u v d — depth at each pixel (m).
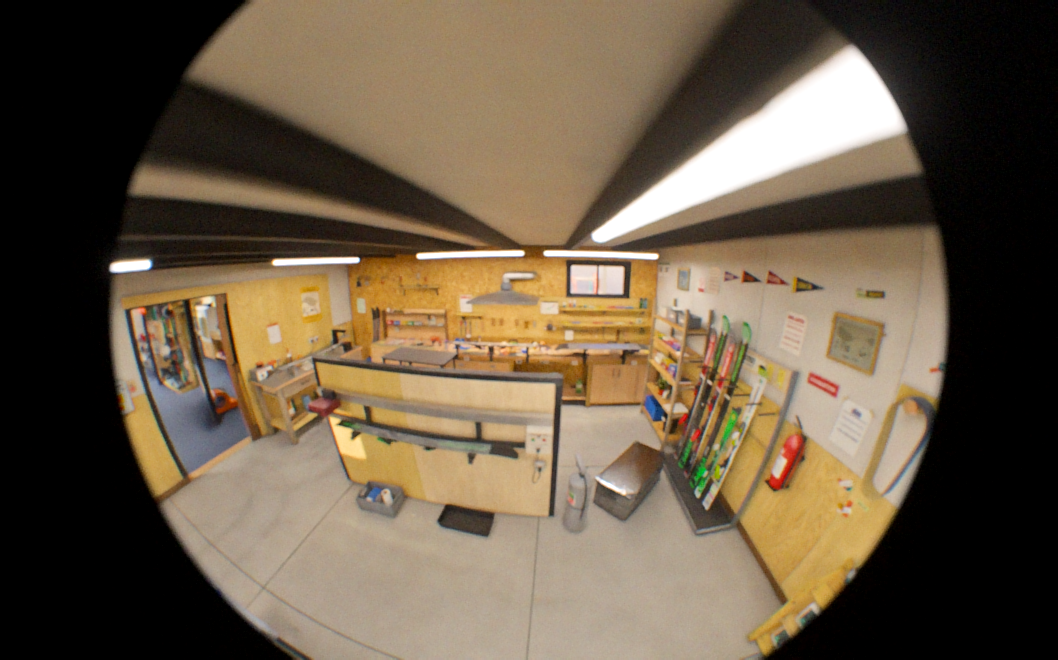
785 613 0.552
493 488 2.033
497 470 1.988
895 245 0.613
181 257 1.086
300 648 0.570
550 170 0.808
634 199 0.600
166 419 2.003
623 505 1.923
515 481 1.995
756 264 1.827
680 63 0.263
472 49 0.269
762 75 0.148
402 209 0.832
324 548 1.382
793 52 0.104
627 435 3.264
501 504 2.066
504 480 2.003
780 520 1.150
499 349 4.174
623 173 0.699
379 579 1.265
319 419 3.238
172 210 0.429
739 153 0.217
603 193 1.010
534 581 1.411
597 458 2.855
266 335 2.788
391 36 0.219
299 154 0.386
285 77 0.226
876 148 0.247
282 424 2.651
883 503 0.485
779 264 1.548
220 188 0.504
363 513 1.858
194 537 0.860
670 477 2.335
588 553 1.638
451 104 0.410
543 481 1.971
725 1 0.138
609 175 0.827
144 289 1.132
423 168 0.740
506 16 0.212
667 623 0.957
